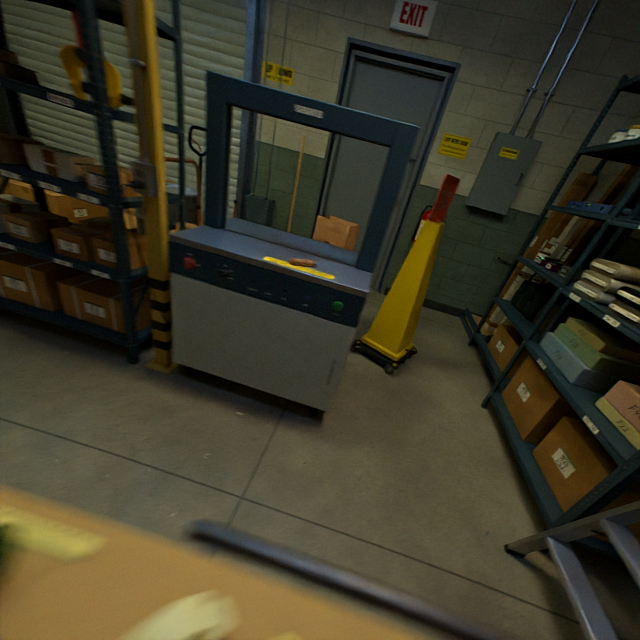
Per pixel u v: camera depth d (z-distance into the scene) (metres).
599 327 1.551
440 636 0.953
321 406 1.492
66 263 1.410
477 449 1.680
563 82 2.411
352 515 1.202
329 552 1.071
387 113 2.783
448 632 0.289
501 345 2.344
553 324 1.729
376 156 2.955
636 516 0.975
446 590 1.059
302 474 1.306
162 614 0.180
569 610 1.107
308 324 1.293
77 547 0.241
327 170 3.136
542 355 1.633
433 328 2.984
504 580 1.134
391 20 2.405
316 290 1.213
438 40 2.436
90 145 3.330
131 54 1.021
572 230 2.479
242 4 2.533
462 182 2.833
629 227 1.310
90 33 0.975
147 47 1.003
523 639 1.001
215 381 1.668
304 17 2.533
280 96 1.151
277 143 2.991
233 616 0.227
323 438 1.501
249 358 1.443
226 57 2.712
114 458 1.183
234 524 1.078
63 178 1.343
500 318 2.970
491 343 2.505
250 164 3.125
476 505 1.373
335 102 2.746
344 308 1.225
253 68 2.706
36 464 1.109
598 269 1.446
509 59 2.409
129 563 0.240
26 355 1.528
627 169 2.168
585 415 1.224
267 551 0.304
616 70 2.334
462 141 2.689
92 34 0.981
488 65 2.445
